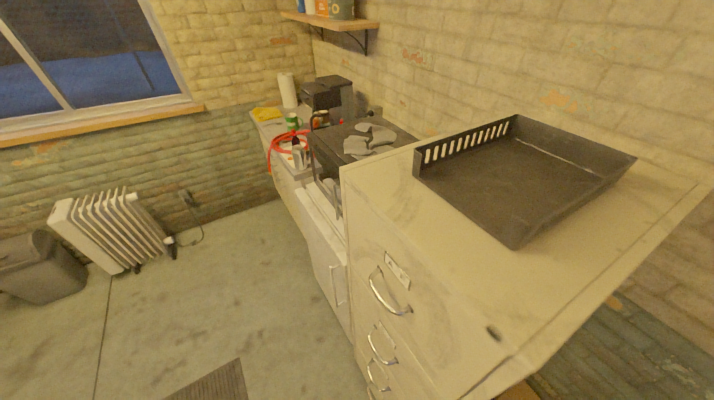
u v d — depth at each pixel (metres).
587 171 0.543
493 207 0.458
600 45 0.583
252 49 1.713
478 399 0.401
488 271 0.362
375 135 1.068
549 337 0.295
